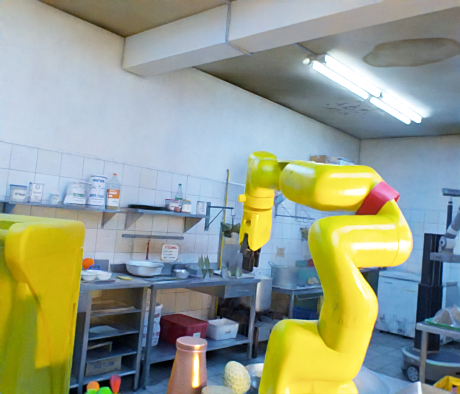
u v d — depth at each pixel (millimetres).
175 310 4599
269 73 4644
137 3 3351
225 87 5053
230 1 3184
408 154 6993
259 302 4855
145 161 4261
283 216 5742
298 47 3893
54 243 1958
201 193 4824
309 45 3828
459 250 6374
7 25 3298
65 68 3640
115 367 3465
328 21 2728
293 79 4763
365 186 788
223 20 3227
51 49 3549
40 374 2021
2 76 3283
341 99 5331
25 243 1688
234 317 4857
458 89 4586
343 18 2671
